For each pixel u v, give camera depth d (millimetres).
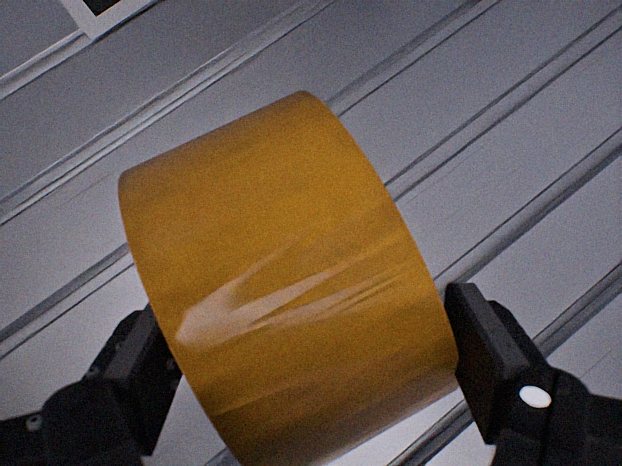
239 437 105
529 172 231
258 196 109
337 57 234
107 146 233
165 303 101
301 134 118
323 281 104
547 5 246
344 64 234
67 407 82
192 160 122
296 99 133
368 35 237
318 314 104
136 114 225
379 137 229
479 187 228
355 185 109
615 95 240
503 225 239
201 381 100
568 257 226
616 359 219
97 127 222
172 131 223
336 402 110
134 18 233
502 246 228
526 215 240
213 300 102
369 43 237
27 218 213
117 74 226
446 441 210
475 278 221
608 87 241
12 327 207
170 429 203
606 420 84
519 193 229
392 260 106
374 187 108
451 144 244
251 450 107
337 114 242
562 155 234
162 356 108
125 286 211
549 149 234
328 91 231
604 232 229
